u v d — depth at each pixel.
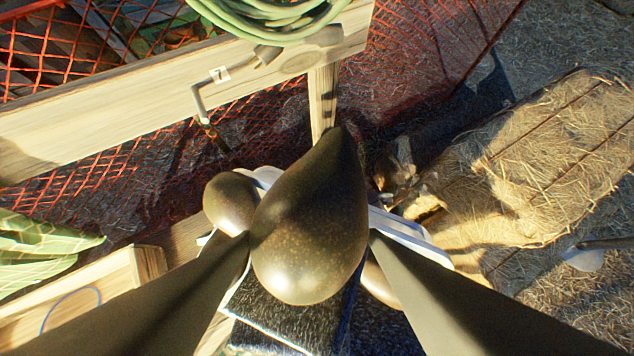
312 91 0.454
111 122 0.271
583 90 0.906
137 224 1.421
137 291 0.059
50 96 0.222
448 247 1.136
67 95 0.226
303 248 0.091
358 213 0.105
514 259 0.969
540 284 1.301
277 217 0.097
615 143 0.795
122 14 0.458
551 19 2.388
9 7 1.219
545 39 2.245
